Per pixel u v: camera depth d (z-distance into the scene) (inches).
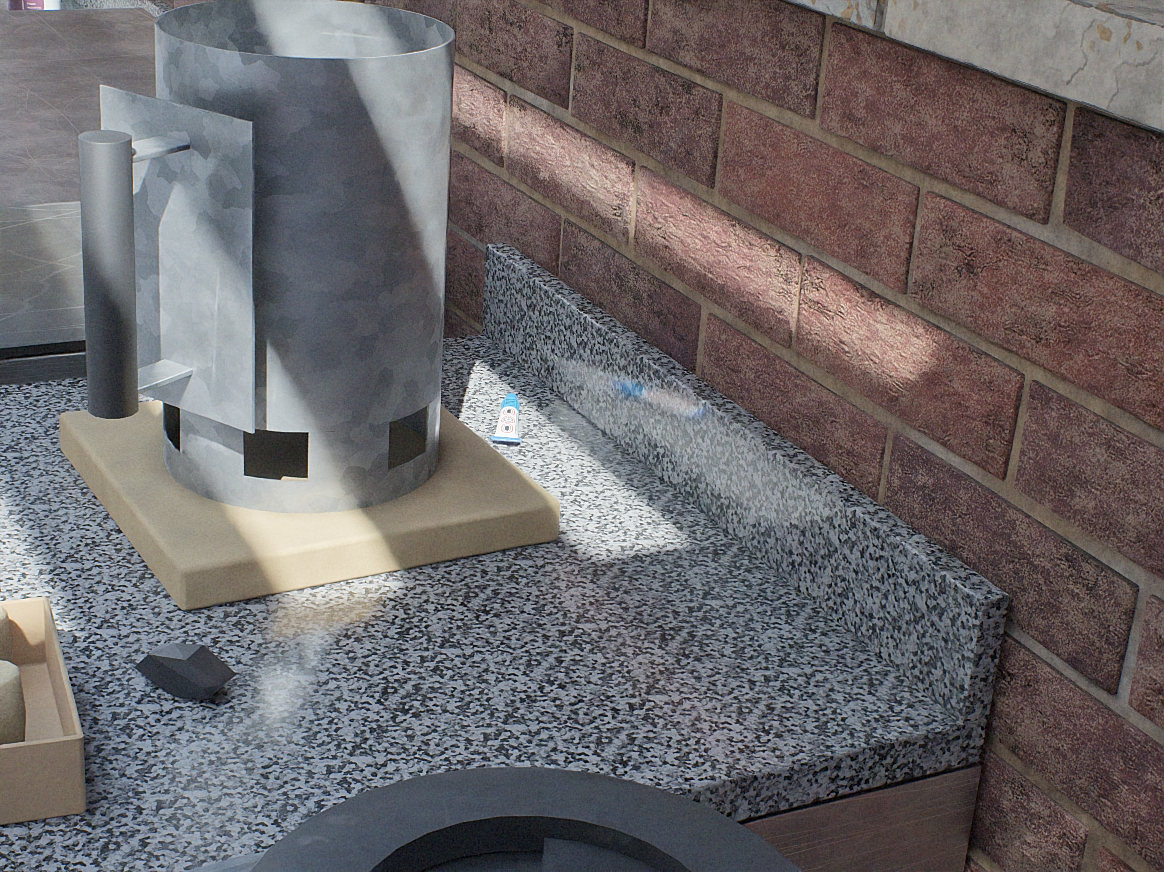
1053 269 39.46
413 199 46.00
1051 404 40.12
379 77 44.04
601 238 57.70
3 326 57.47
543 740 40.95
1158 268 36.78
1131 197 37.27
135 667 42.03
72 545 47.85
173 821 37.35
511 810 18.13
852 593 45.96
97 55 75.29
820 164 46.60
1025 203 40.00
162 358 46.14
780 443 48.82
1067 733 40.91
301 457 50.84
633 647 44.96
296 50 50.25
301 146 44.04
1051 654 41.26
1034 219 39.83
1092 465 39.24
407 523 47.58
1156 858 38.87
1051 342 39.82
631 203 55.69
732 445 50.17
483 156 64.71
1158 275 37.01
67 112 66.77
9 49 75.23
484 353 62.31
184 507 47.57
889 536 44.30
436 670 43.37
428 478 50.10
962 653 42.34
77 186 58.56
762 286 49.65
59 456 52.71
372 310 46.24
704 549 50.03
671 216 53.48
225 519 47.11
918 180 43.41
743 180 49.83
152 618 44.71
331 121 43.95
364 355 46.60
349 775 39.23
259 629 44.56
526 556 48.97
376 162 44.81
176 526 46.57
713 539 50.62
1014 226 40.63
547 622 45.80
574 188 58.59
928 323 43.55
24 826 36.87
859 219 45.45
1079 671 40.29
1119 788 39.63
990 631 41.93
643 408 54.36
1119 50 35.37
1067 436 39.81
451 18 65.36
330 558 46.49
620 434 55.83
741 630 46.08
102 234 42.18
